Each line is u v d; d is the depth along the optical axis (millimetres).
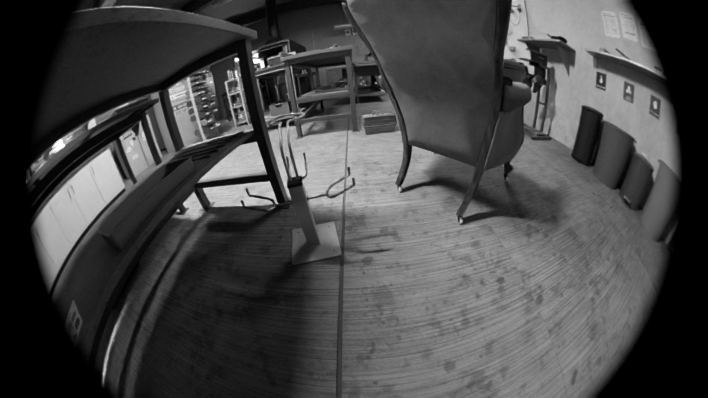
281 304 522
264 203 1040
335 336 427
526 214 703
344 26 4620
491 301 426
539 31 1169
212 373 250
